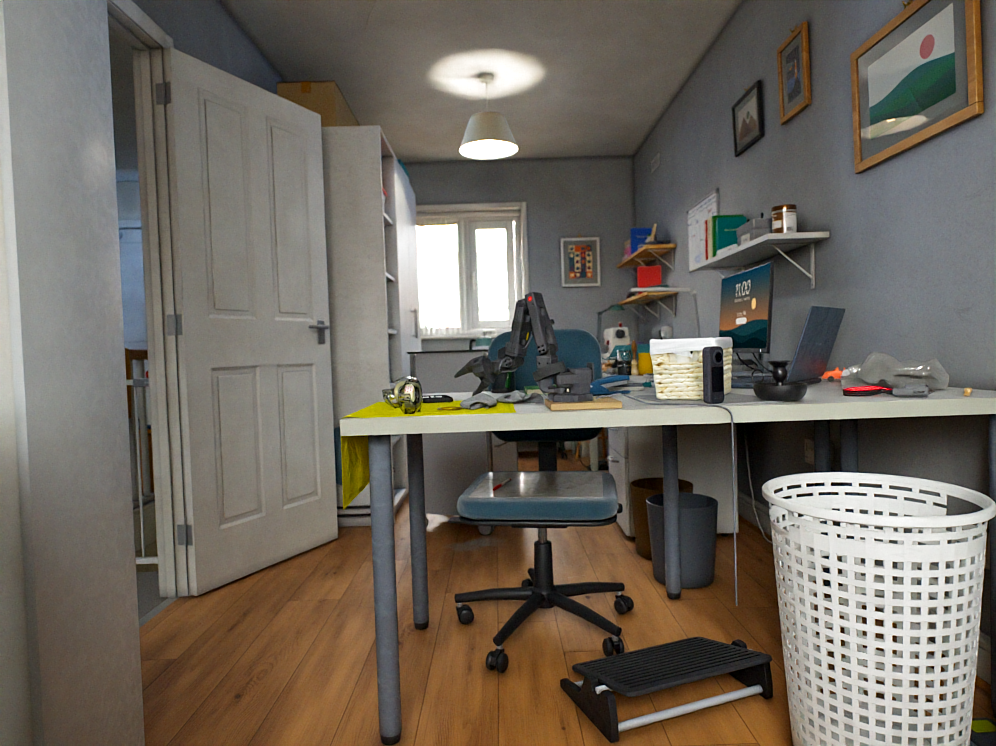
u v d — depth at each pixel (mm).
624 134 4717
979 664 1570
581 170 5245
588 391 1407
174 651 1889
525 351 1478
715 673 1426
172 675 1745
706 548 2239
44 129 1083
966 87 1559
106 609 1208
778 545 1284
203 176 2365
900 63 1798
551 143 4868
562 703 1544
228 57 2852
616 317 5284
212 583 2365
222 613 2160
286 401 2712
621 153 5179
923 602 1098
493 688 1623
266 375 2613
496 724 1466
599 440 5002
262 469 2589
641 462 2801
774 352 2710
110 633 1217
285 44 3191
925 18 1688
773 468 2759
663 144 4332
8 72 1006
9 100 1006
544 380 1427
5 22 1003
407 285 3973
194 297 2316
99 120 1237
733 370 2804
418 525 1966
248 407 2530
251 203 2558
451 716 1504
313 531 2841
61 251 1115
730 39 3082
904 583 1100
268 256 2633
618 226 5262
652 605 2107
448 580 2401
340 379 3184
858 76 2001
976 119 1544
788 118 2478
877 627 1123
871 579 1118
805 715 1249
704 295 3590
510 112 4205
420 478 1968
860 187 2039
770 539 2751
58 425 1093
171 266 2287
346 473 1380
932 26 1663
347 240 3163
